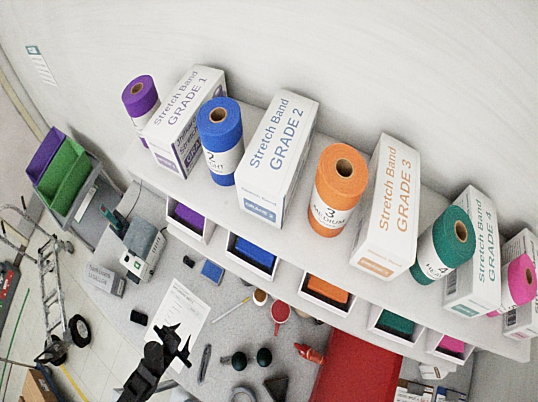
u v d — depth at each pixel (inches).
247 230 14.18
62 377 54.17
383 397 29.86
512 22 5.39
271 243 13.85
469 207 11.52
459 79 9.28
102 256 39.55
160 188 15.96
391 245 10.40
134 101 13.35
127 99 13.51
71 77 29.89
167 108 14.25
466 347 17.97
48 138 48.09
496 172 11.04
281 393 31.20
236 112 12.53
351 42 11.51
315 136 17.29
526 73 6.20
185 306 36.58
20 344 54.96
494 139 9.86
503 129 9.05
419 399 28.82
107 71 24.02
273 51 14.28
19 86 54.17
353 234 14.06
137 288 37.41
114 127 35.92
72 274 71.47
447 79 9.75
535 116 6.97
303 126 13.42
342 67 12.92
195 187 15.42
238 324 35.67
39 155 46.15
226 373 32.39
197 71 15.86
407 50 10.09
